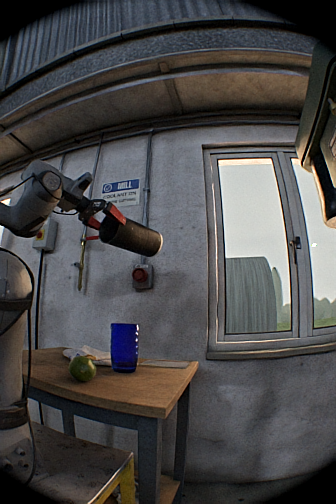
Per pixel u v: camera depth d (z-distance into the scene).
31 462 0.238
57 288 1.287
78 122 1.397
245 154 1.256
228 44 0.823
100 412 0.407
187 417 0.709
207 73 0.958
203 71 0.960
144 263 1.161
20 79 1.069
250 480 0.751
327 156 0.575
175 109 1.289
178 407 0.727
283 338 0.987
